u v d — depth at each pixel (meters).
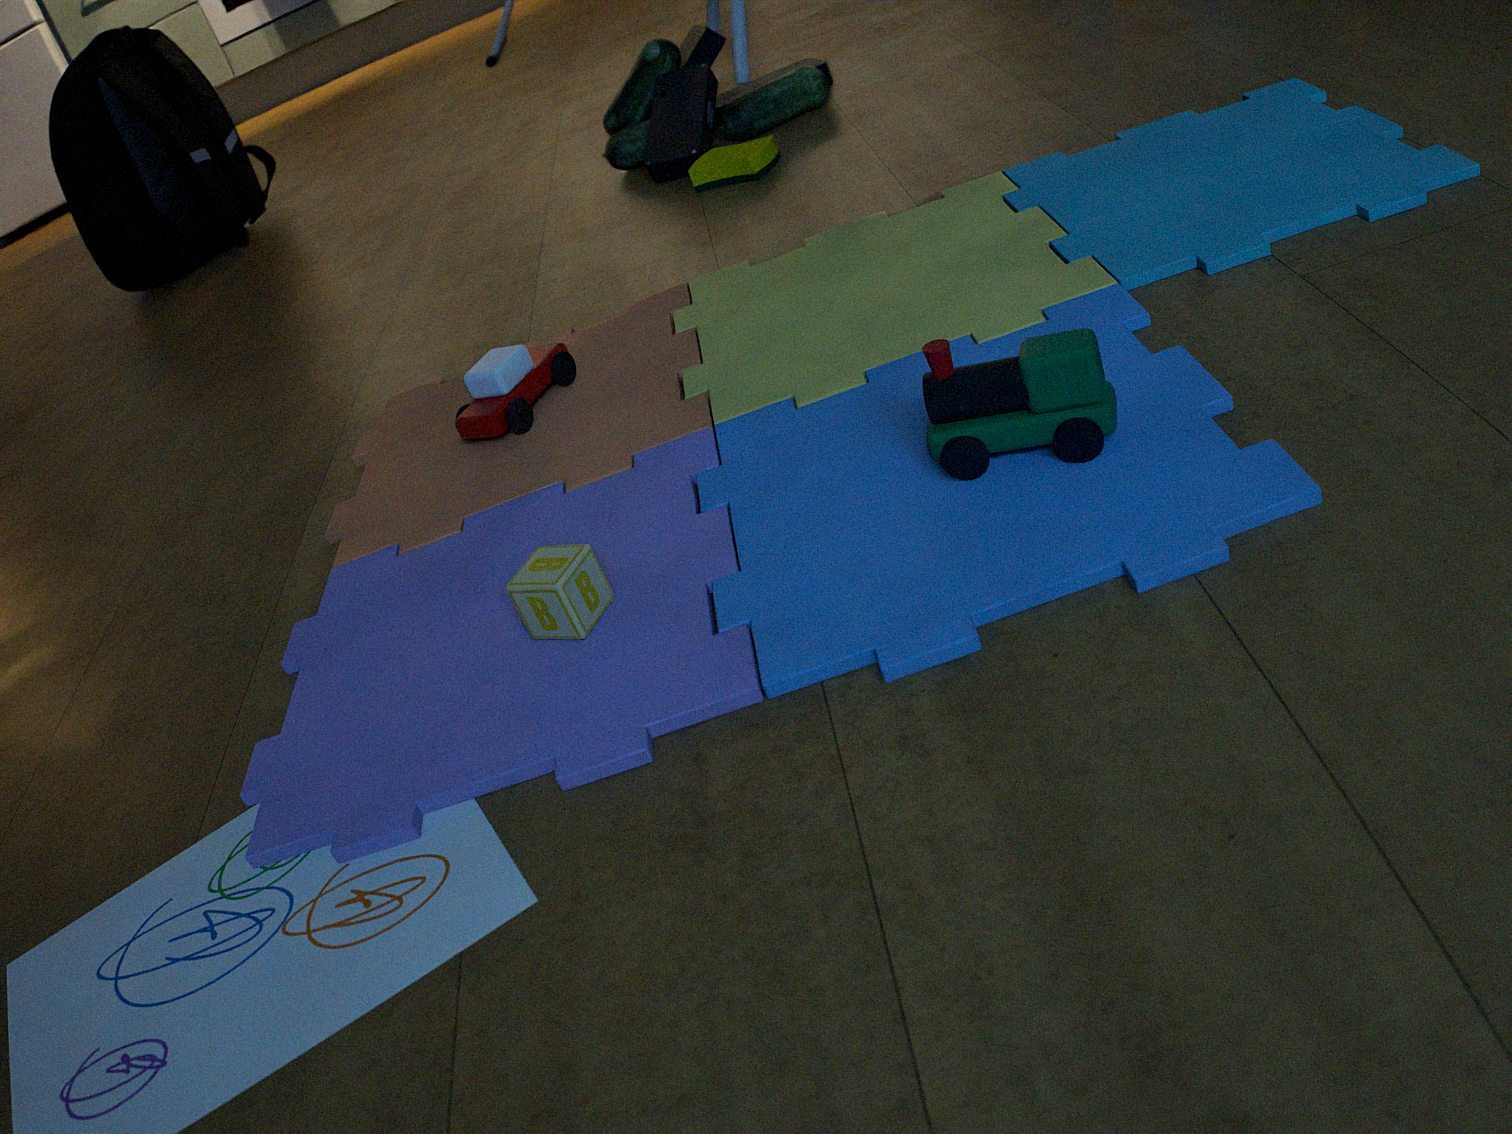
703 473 0.833
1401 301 0.738
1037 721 0.564
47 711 0.918
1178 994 0.429
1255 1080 0.391
